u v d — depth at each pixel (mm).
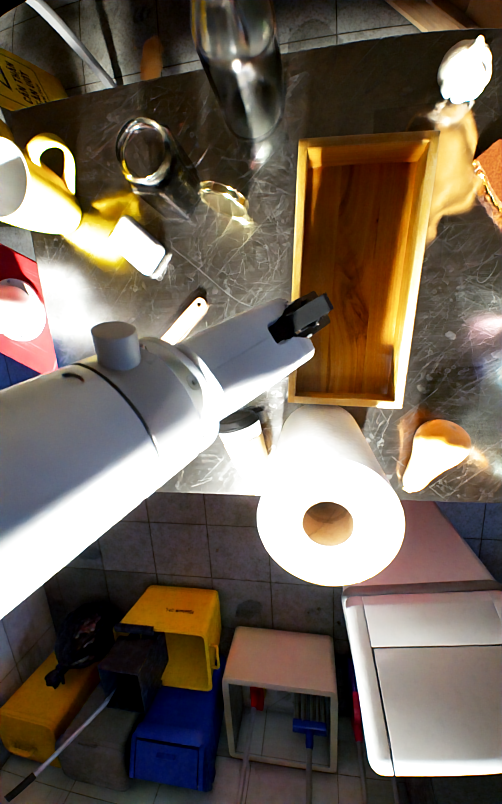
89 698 1517
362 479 255
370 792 1348
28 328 663
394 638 672
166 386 146
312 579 285
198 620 1396
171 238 453
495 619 649
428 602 693
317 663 1410
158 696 1473
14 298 614
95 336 130
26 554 103
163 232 453
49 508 106
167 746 1288
